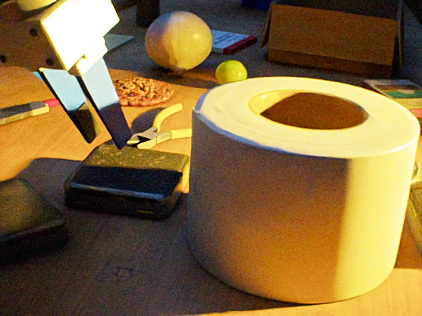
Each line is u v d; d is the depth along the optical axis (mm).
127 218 510
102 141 649
